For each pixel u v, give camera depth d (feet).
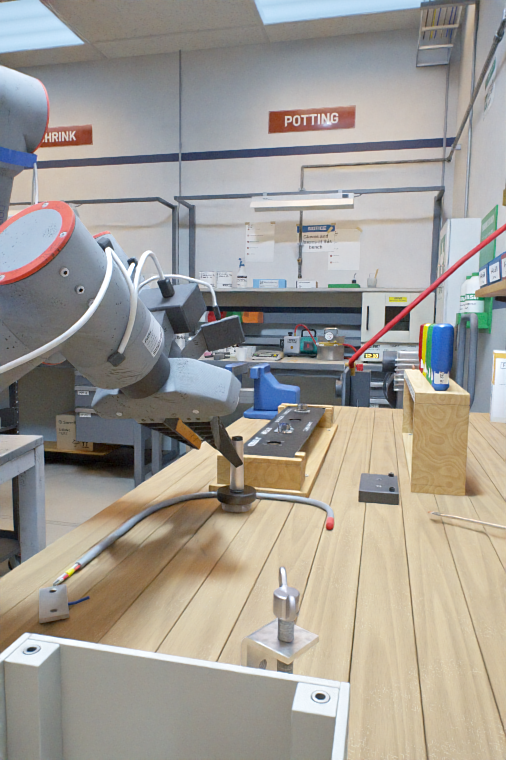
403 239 12.410
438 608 1.528
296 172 12.789
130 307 1.418
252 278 13.266
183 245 13.569
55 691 0.820
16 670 0.783
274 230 13.035
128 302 1.438
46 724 0.800
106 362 1.466
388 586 1.652
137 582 1.655
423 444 2.544
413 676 1.232
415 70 12.009
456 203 11.422
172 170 13.442
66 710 0.838
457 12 11.291
